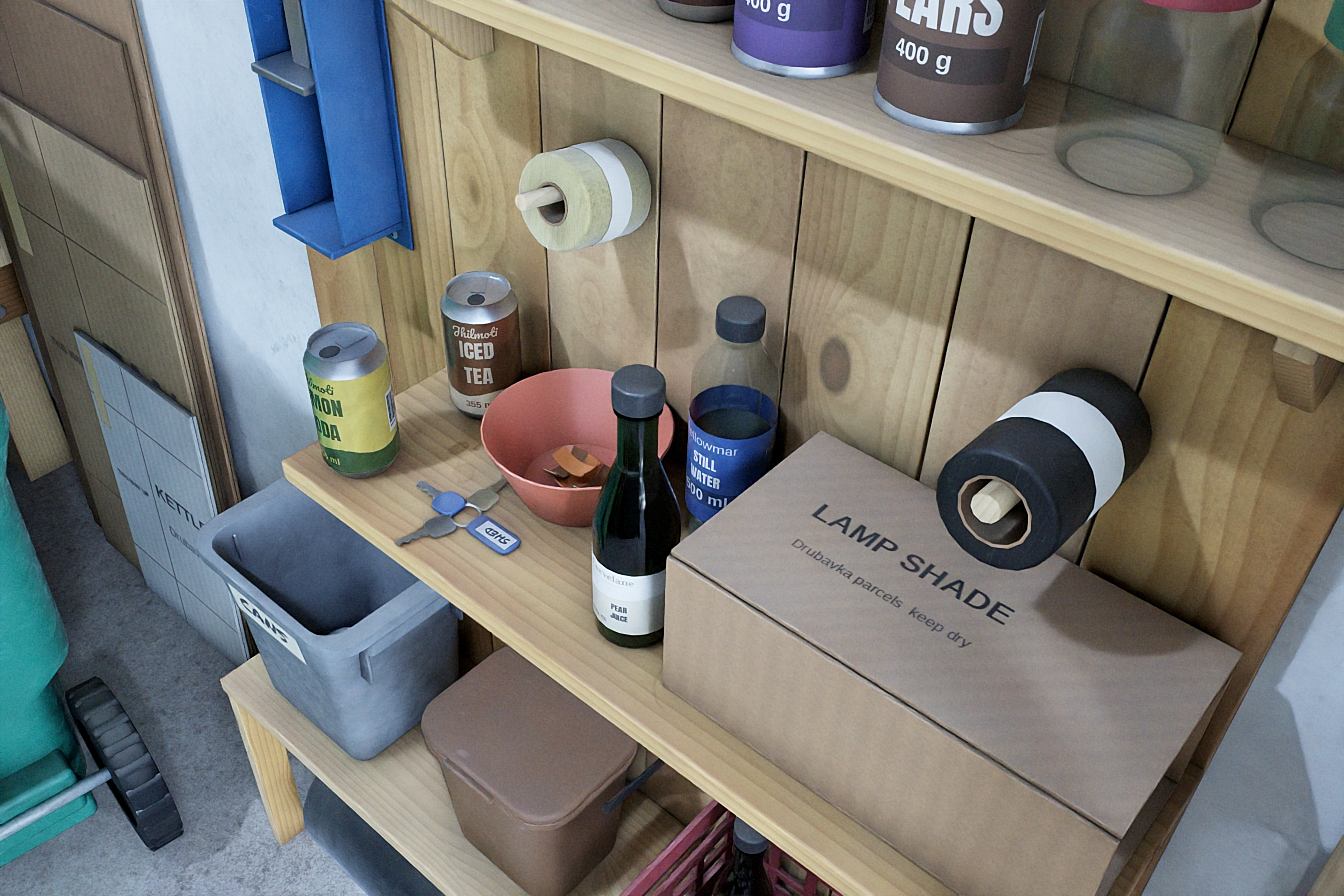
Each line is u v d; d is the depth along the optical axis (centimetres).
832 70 65.0
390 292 124.2
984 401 80.1
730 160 84.7
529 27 72.5
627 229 90.1
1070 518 64.2
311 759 142.6
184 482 176.4
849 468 84.9
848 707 73.1
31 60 152.3
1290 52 57.8
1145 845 77.9
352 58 102.9
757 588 76.0
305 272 138.4
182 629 204.0
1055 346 74.4
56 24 143.2
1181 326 68.2
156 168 145.2
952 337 79.3
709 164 86.2
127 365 173.6
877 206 78.2
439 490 101.7
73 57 144.1
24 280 190.0
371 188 110.8
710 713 84.0
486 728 123.4
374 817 137.0
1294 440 67.0
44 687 159.1
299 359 150.4
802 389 90.9
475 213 107.8
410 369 129.1
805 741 77.9
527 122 97.1
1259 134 60.5
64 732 168.1
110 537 216.5
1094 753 67.2
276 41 106.5
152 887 168.5
